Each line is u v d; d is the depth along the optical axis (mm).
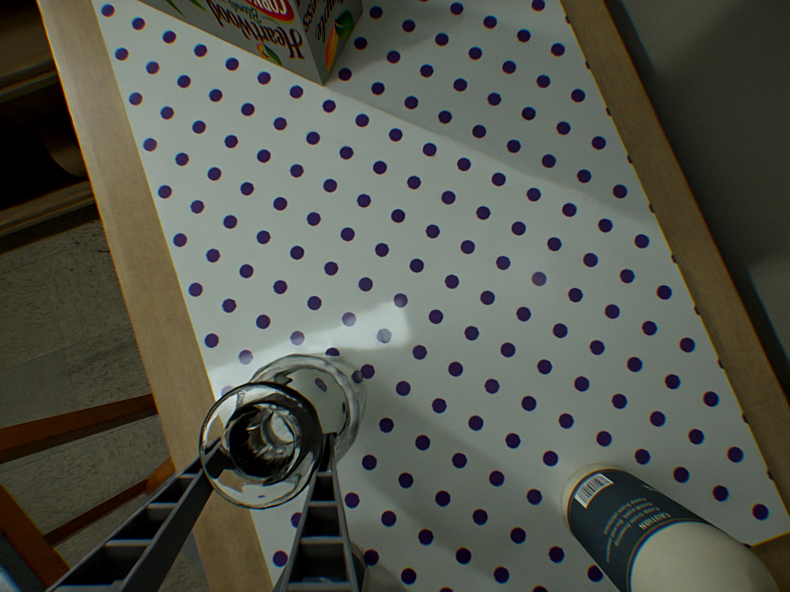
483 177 292
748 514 266
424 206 292
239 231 293
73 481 1167
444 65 302
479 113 297
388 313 285
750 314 301
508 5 305
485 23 304
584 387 276
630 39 319
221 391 283
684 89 288
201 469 154
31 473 1172
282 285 289
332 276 288
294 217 293
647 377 276
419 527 270
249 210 295
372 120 299
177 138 302
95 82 311
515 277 285
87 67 312
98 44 314
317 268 289
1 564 280
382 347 283
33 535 311
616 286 282
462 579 266
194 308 289
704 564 165
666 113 311
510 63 300
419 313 284
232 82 305
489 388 278
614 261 284
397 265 288
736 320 281
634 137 296
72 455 1174
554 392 277
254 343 285
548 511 269
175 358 289
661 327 279
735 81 251
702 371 275
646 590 172
